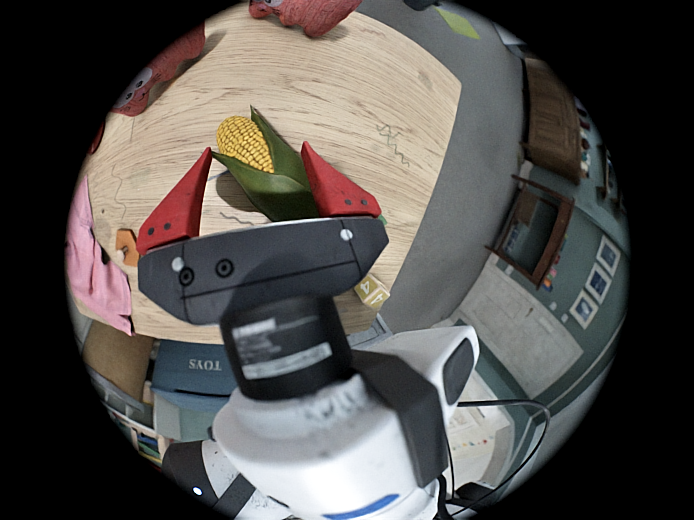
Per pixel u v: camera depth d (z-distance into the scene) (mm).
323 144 153
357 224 86
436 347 62
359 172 186
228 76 63
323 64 92
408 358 67
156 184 88
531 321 1219
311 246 71
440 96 145
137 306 126
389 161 190
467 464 865
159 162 78
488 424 1186
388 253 280
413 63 105
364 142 166
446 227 1118
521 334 1311
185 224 53
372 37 70
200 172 65
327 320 54
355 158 174
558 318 837
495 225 1509
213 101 75
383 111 147
